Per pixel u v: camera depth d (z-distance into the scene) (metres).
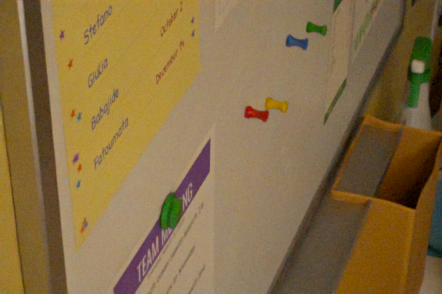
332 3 1.343
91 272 0.815
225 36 0.986
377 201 1.489
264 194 1.238
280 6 1.131
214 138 1.021
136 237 0.887
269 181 1.246
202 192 1.022
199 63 0.931
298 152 1.347
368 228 1.519
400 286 1.551
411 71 1.743
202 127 0.982
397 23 1.800
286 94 1.232
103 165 0.791
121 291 0.880
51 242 0.722
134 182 0.856
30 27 0.632
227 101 1.034
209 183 1.036
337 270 1.405
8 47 0.636
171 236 0.965
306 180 1.423
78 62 0.716
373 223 1.511
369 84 1.680
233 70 1.030
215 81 0.988
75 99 0.724
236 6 0.997
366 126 1.629
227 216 1.118
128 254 0.878
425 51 1.706
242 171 1.134
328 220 1.475
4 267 0.717
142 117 0.840
